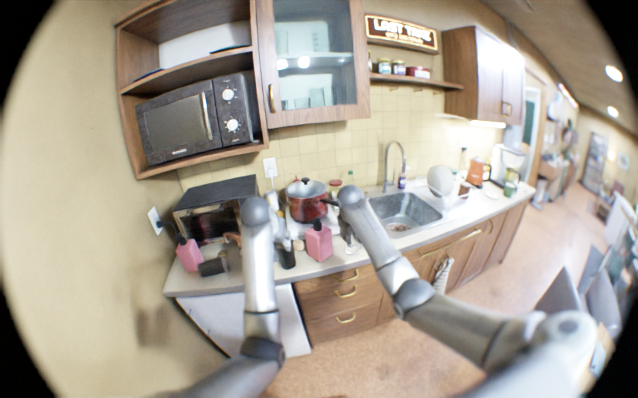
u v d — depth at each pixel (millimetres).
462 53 904
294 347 1058
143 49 538
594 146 1809
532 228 1892
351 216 508
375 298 1042
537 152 2034
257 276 376
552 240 1557
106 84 372
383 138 1260
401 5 869
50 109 134
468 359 176
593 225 1309
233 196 853
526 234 1832
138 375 291
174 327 637
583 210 1769
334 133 1174
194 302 717
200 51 773
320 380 992
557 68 1242
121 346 295
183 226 812
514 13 729
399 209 1341
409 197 1303
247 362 260
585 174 2382
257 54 565
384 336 1245
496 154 1205
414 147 1344
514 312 1050
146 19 376
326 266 790
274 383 969
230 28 760
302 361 1127
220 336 865
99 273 329
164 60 724
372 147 1270
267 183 1209
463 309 238
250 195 849
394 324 1322
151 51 612
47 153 155
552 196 2253
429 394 763
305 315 960
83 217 307
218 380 184
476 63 837
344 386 940
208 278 741
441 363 941
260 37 603
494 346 140
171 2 361
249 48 548
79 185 298
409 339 1182
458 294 1427
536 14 494
